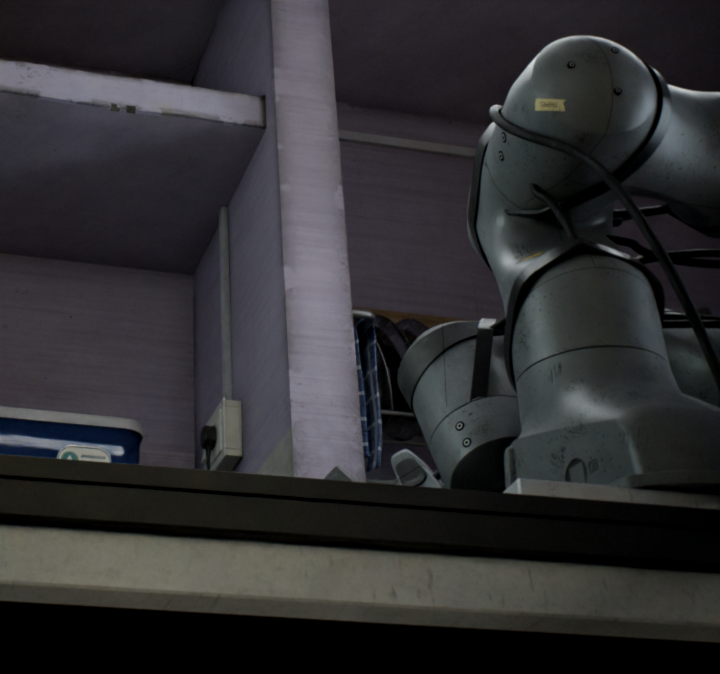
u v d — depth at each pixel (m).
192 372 3.044
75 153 2.769
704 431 0.882
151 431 2.947
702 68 3.446
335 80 3.477
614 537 0.804
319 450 2.290
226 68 3.109
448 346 1.230
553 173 1.068
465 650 0.957
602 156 1.047
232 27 3.103
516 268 1.071
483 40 3.350
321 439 2.301
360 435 2.322
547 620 0.788
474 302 3.322
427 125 3.581
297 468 2.263
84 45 3.356
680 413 0.892
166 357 3.048
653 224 3.582
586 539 0.800
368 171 3.456
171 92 2.692
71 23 3.288
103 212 2.951
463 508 0.793
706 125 1.097
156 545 0.754
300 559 0.767
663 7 3.253
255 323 2.606
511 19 3.286
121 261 3.123
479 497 0.798
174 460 2.924
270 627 0.909
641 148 1.053
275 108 2.655
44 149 2.758
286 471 2.299
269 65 2.741
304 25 2.782
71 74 2.658
